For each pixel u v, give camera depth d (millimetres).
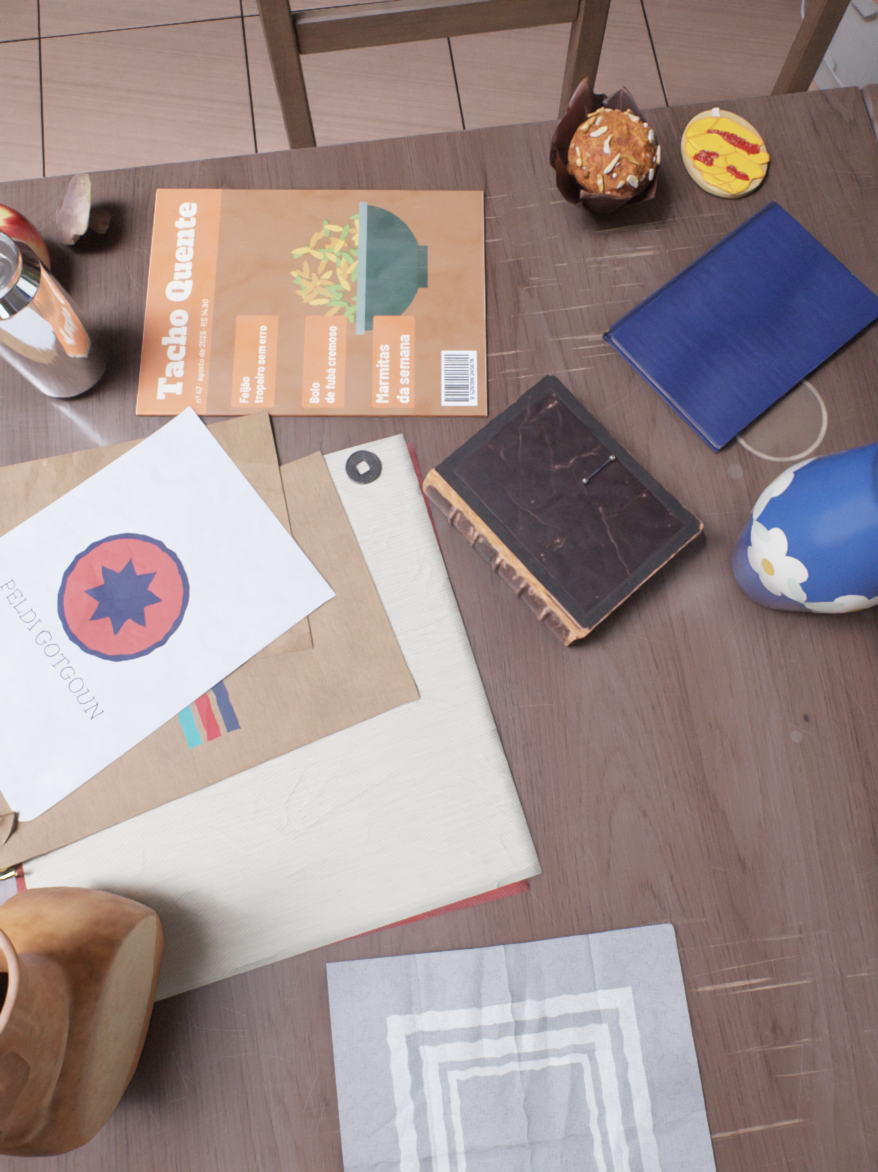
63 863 510
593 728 535
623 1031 490
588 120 578
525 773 527
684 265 617
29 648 538
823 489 424
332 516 564
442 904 506
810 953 504
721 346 588
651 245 621
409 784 524
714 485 576
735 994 498
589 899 510
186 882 508
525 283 612
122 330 599
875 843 519
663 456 580
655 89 1571
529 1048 488
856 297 599
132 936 439
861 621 553
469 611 552
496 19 872
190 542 556
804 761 531
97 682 533
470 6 854
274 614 545
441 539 564
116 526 558
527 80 1573
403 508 567
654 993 496
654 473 577
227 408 581
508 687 540
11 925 422
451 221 619
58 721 528
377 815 519
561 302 608
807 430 586
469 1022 490
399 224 618
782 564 460
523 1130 478
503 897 509
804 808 524
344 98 1559
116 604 546
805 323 593
